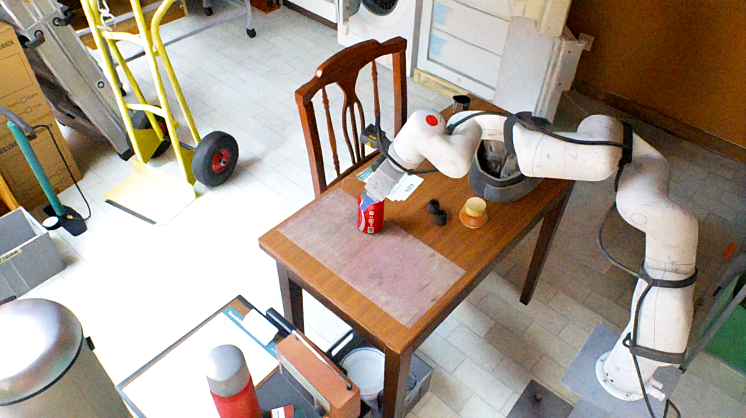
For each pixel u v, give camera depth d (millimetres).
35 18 2137
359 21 3343
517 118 1051
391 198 1509
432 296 1282
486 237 1421
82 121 2923
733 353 1979
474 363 2003
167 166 2697
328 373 1150
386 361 1329
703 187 2733
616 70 3085
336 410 1104
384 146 1124
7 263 2021
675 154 2911
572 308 2191
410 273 1328
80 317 2079
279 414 1198
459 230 1435
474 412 1873
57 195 2529
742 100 2740
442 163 1079
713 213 2605
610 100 3188
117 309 2110
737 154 2877
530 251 2394
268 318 1382
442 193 1532
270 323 1343
